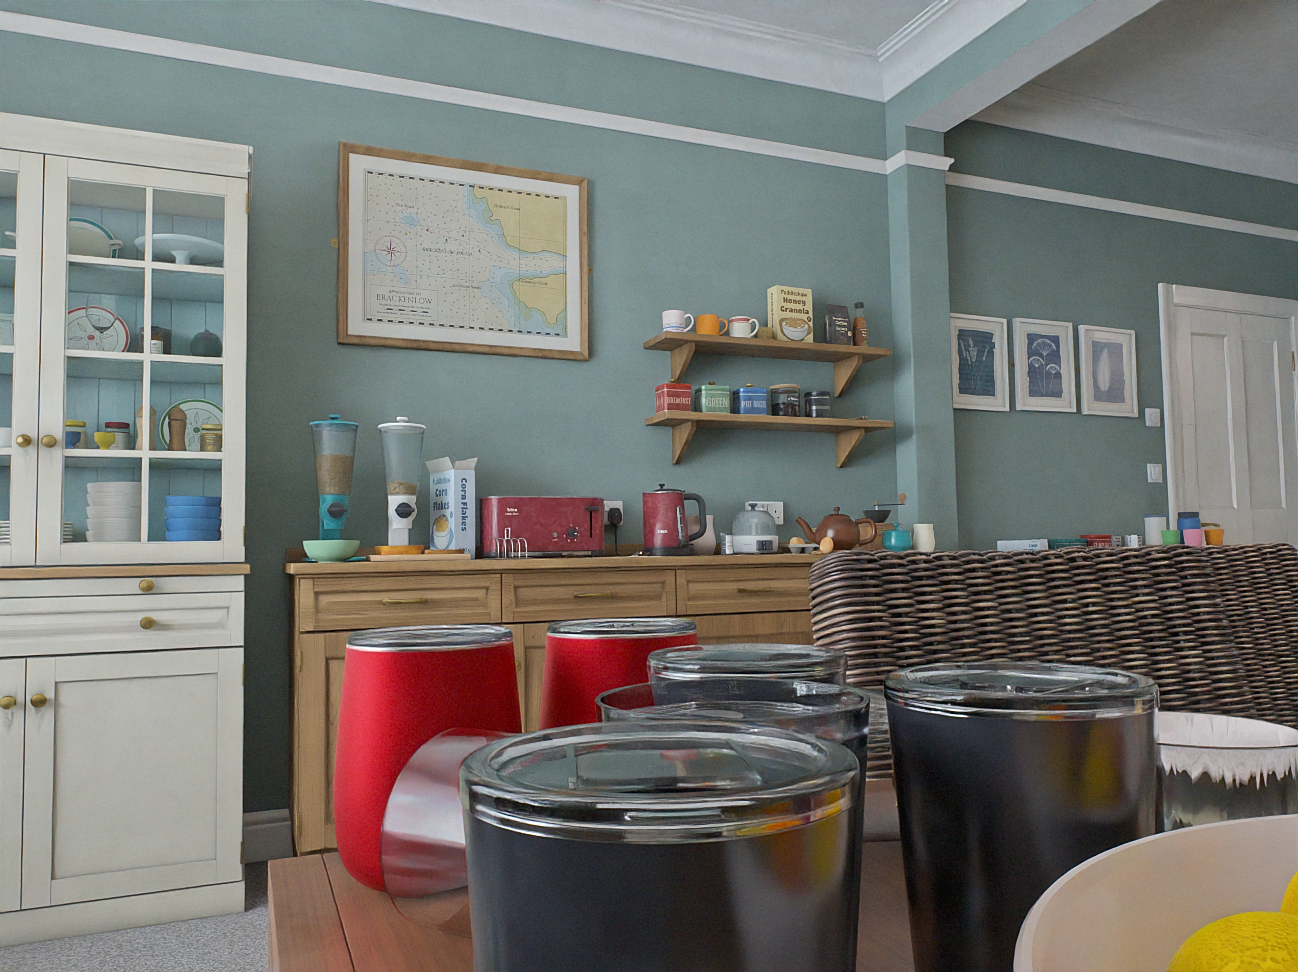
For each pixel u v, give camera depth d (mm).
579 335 3446
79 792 2396
